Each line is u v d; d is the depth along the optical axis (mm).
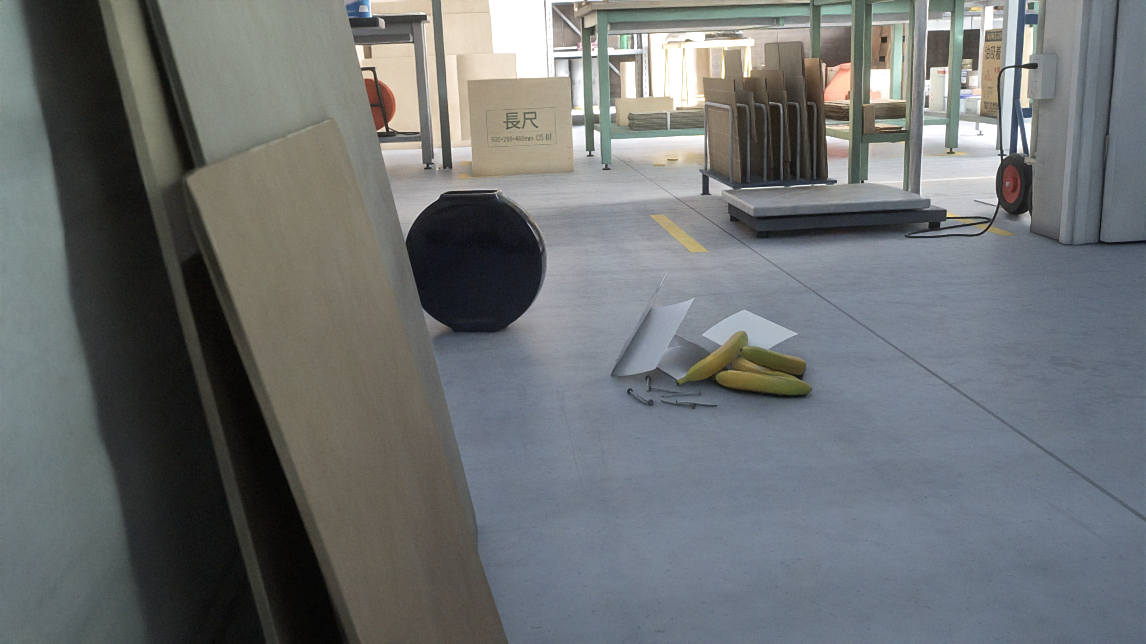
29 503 401
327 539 448
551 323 2202
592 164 5445
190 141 443
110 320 499
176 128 455
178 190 443
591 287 2531
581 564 1148
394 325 817
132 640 501
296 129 667
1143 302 2178
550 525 1248
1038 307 2172
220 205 430
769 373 1712
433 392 1104
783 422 1561
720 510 1270
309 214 603
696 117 5213
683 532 1215
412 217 3815
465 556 844
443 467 866
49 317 430
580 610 1052
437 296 2158
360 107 1033
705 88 3963
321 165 688
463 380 1832
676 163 5328
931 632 985
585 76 5762
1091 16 2669
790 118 3728
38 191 426
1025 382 1697
